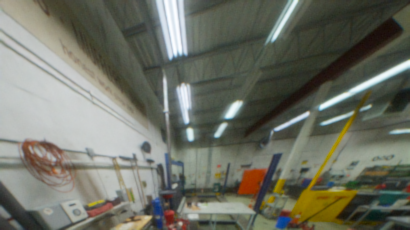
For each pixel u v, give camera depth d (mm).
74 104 1355
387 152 6434
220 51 2548
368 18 2168
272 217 4278
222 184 9067
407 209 2956
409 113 5574
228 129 6568
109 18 1813
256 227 3665
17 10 905
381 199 3110
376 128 5981
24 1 939
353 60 2213
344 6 1999
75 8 1322
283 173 3781
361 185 7218
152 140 3770
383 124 5910
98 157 1718
